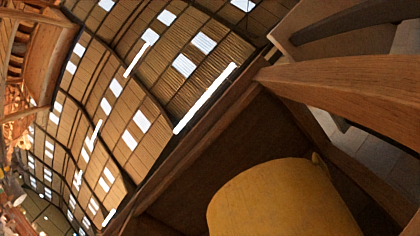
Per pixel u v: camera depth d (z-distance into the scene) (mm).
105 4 7932
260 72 555
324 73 192
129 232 606
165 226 822
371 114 112
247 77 608
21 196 1339
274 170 310
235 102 613
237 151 692
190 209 792
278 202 235
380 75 91
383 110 88
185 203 779
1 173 409
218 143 682
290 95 350
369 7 119
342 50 457
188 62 8273
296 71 288
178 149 690
